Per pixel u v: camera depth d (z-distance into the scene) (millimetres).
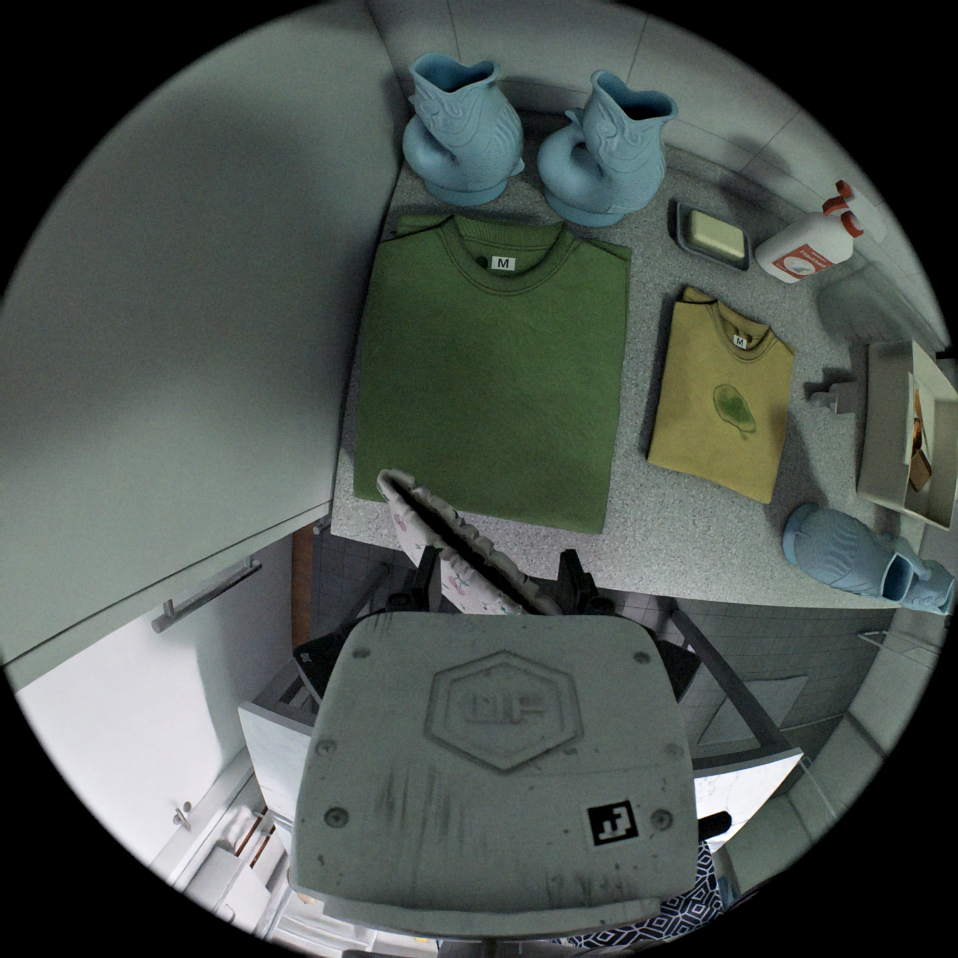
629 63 207
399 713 84
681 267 406
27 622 82
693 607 1372
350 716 83
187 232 158
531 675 98
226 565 288
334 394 450
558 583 193
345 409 475
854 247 309
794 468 425
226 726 1004
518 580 183
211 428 244
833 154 162
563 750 72
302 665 123
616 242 411
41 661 87
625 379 437
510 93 320
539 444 391
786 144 211
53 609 105
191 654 854
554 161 317
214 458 254
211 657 954
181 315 183
